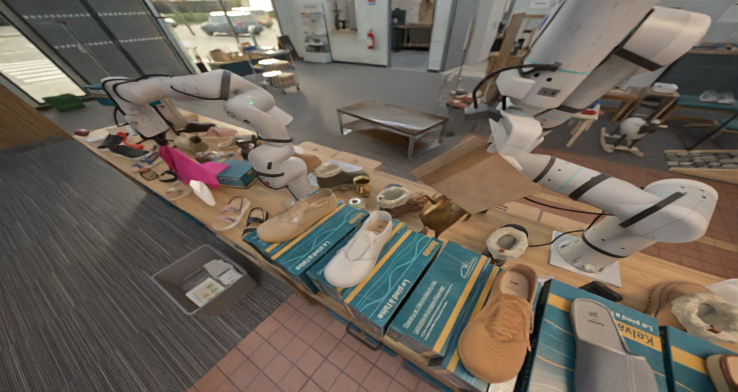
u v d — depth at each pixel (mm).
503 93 407
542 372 426
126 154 1451
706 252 1665
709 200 531
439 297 556
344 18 8555
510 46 3275
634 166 2524
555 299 529
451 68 6262
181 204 1134
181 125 1651
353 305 548
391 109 2957
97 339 1312
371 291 573
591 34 320
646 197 546
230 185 1214
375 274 609
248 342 1283
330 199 754
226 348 1263
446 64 5955
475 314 526
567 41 337
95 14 4313
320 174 1057
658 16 355
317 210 735
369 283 590
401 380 1139
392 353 1068
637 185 2270
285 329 1330
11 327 1372
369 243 603
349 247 607
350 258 588
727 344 631
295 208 709
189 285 1551
